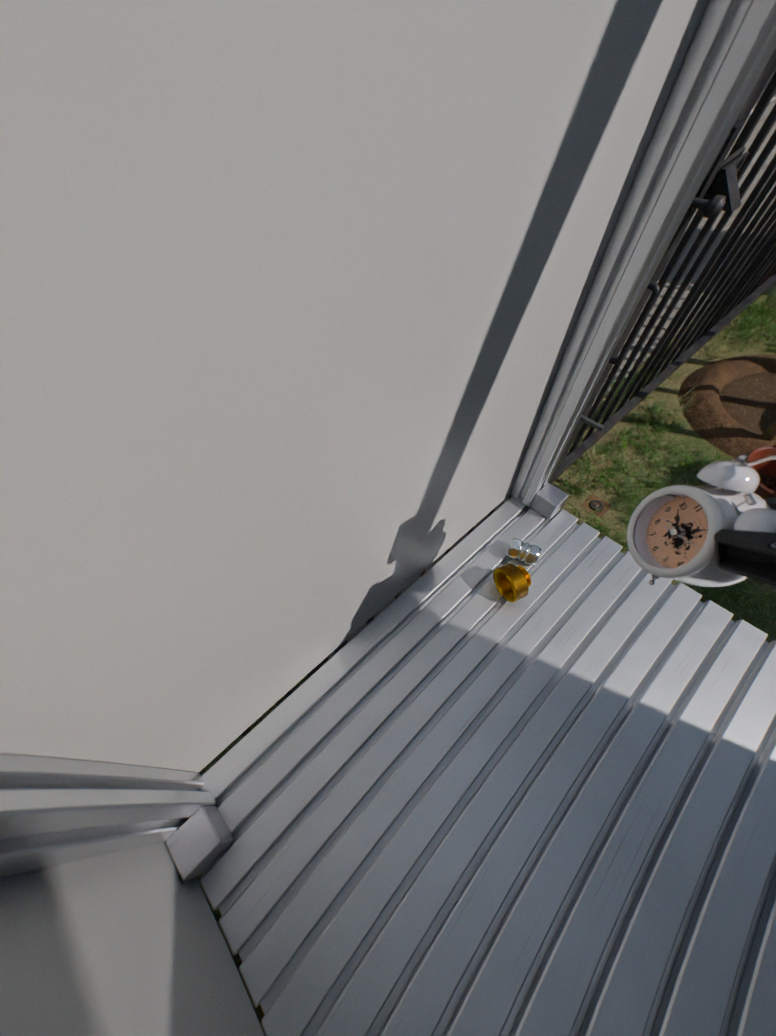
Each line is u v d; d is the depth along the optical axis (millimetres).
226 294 176
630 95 294
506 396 436
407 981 392
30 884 270
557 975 388
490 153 234
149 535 221
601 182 327
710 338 2049
